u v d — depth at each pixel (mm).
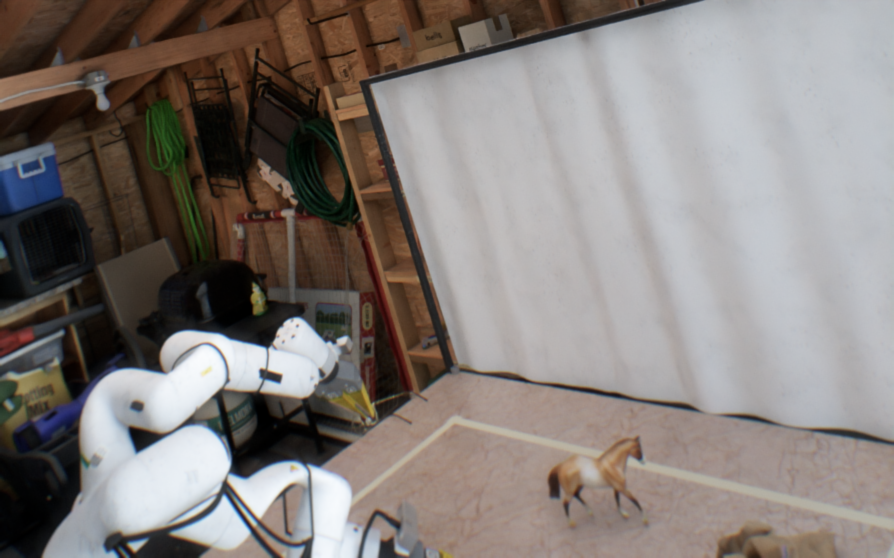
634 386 1970
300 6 4421
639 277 1909
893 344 1507
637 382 1962
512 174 2140
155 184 6067
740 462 1612
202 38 4407
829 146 1526
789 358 1659
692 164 1743
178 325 3926
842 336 1580
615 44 1825
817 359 1630
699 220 1761
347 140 3623
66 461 3677
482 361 2372
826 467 1522
